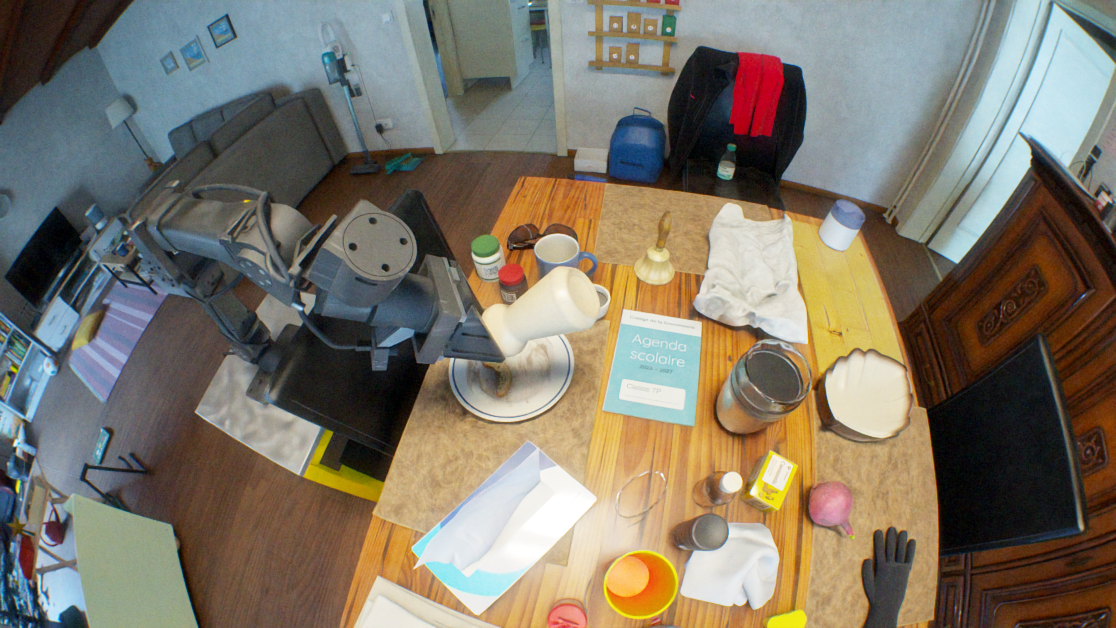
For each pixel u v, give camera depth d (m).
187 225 0.253
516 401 0.598
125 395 1.494
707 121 1.357
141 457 1.268
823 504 0.423
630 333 0.666
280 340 0.682
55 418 1.371
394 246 0.259
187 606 0.821
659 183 2.162
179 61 1.709
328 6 1.534
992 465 0.427
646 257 0.715
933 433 0.628
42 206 1.359
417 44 1.818
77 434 1.311
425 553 0.339
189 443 1.332
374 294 0.267
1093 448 0.287
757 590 0.380
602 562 0.464
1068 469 0.231
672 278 0.736
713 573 0.409
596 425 0.580
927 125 1.373
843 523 0.414
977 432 0.493
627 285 0.734
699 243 0.792
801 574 0.418
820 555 0.428
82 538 0.512
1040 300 0.579
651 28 1.494
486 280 0.751
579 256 0.670
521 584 0.451
